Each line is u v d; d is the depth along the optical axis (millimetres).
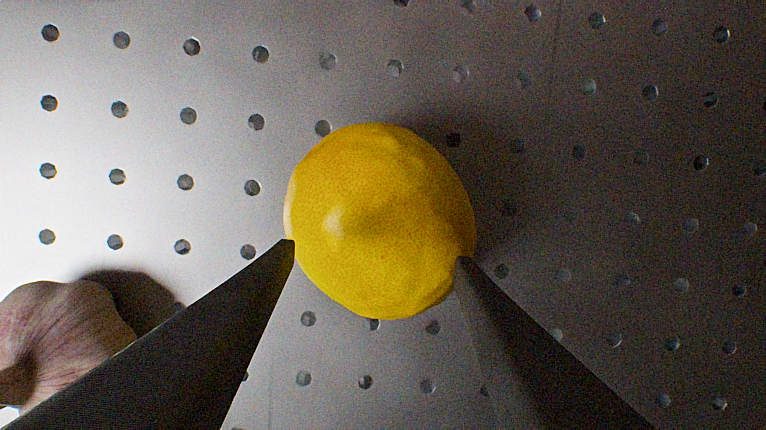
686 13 212
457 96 211
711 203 223
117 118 204
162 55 203
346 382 223
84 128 204
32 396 176
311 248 162
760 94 218
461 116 212
